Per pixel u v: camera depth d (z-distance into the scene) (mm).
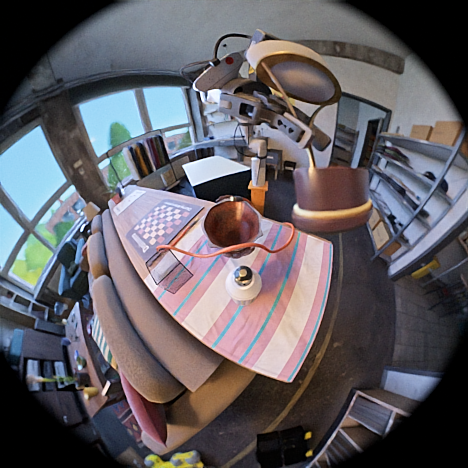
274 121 74
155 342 172
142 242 387
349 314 541
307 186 55
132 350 121
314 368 337
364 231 1092
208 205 492
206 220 301
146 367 100
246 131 492
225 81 79
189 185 2477
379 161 792
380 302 425
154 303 268
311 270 251
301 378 308
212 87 86
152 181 2215
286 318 189
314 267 255
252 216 306
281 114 67
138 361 104
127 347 120
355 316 498
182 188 2521
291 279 248
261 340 167
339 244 1072
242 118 82
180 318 211
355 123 1227
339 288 751
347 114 1204
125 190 1072
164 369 125
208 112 1979
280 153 2020
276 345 153
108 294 224
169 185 2342
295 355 126
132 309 231
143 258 334
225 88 87
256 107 64
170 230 410
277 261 287
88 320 540
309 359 414
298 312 192
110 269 341
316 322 163
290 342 150
